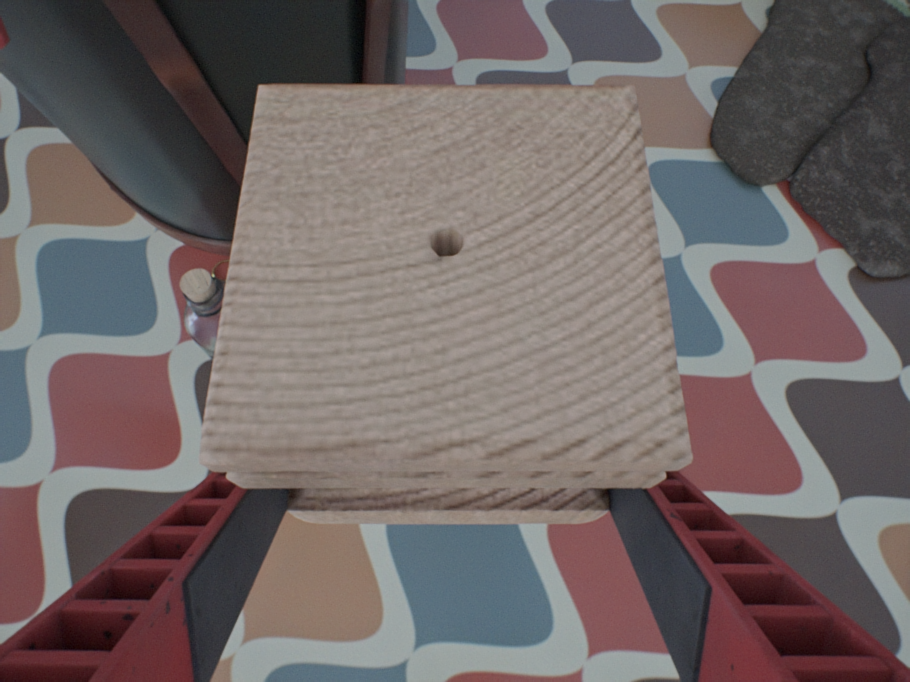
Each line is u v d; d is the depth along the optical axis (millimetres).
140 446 372
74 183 452
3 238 433
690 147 464
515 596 338
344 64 314
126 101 279
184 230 412
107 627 86
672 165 457
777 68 481
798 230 434
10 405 383
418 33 514
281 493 144
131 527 353
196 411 381
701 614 95
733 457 369
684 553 103
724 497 359
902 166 441
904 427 376
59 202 445
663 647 327
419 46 508
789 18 505
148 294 414
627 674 322
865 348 397
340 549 348
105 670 74
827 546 348
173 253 427
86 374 391
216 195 356
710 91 487
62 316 408
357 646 328
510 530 352
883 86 460
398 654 326
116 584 96
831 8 508
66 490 362
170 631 89
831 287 415
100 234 434
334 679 322
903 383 387
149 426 377
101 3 229
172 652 90
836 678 76
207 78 274
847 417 378
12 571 344
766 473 365
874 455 369
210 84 278
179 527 107
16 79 294
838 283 417
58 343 400
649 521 120
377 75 330
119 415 380
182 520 114
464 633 330
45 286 417
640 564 125
